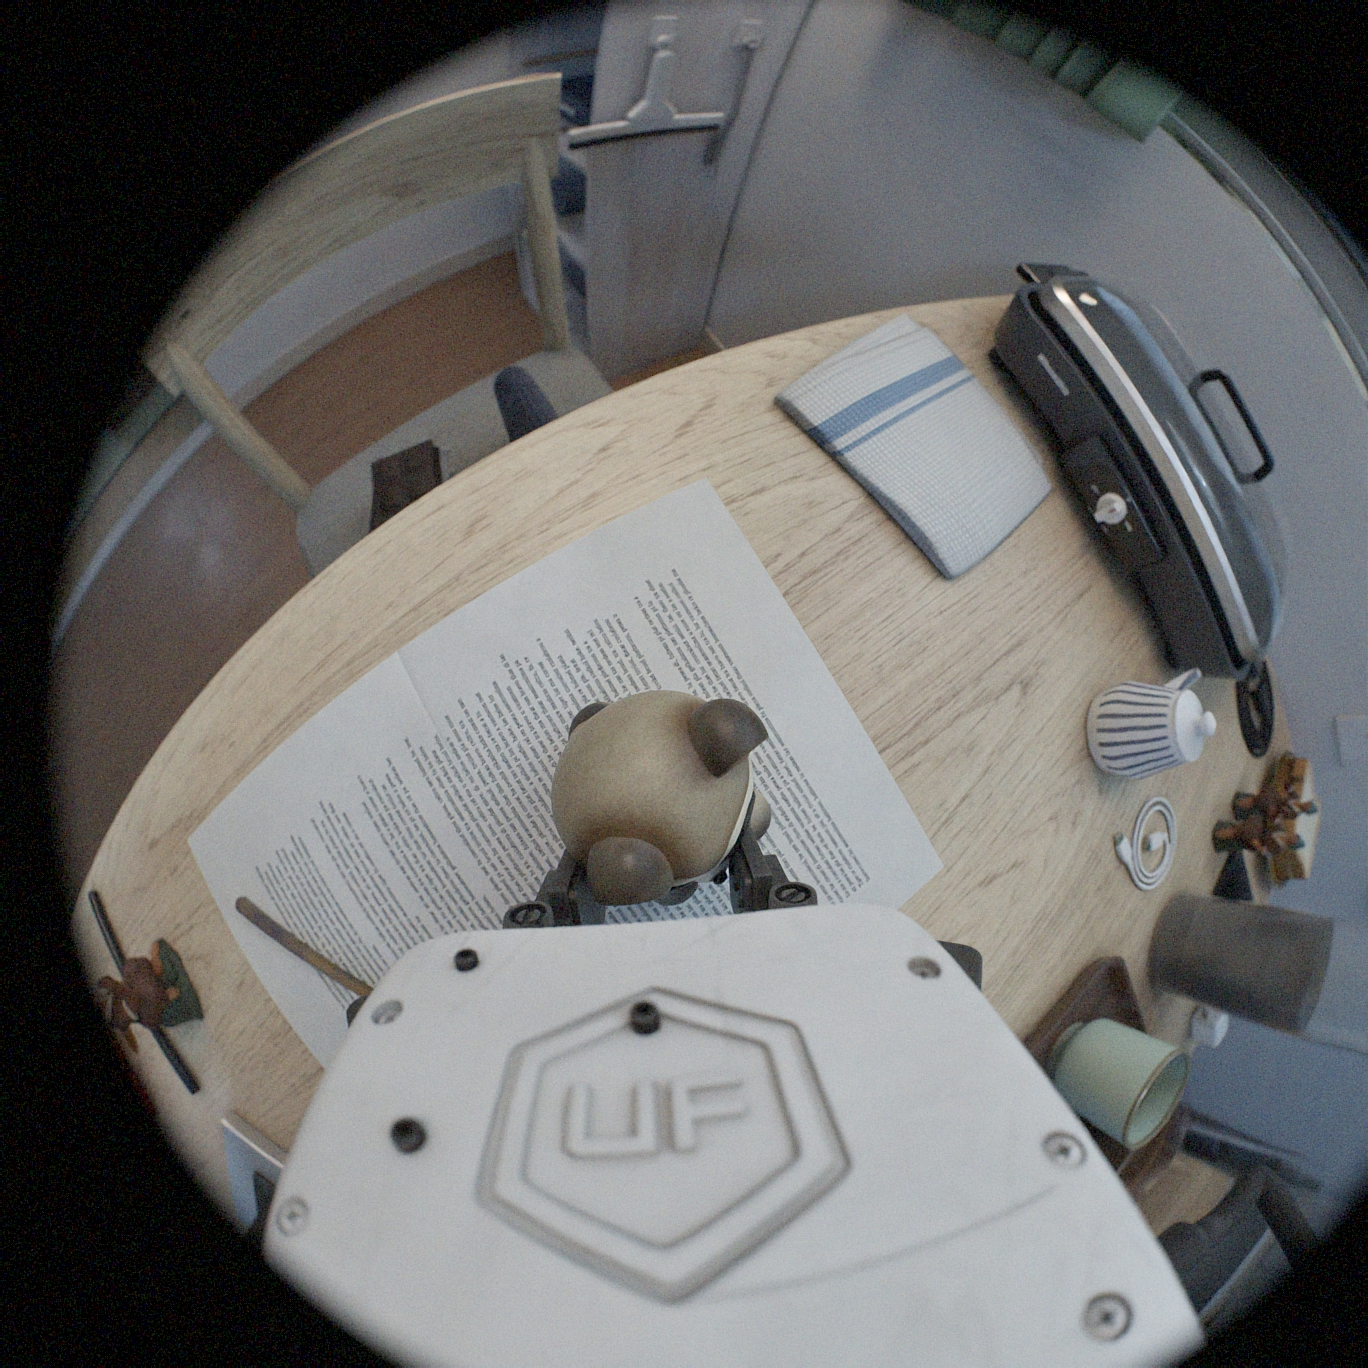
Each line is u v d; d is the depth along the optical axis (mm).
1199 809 334
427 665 174
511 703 185
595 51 274
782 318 731
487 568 185
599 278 595
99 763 400
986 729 258
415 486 310
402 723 169
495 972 60
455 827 174
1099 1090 204
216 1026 113
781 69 305
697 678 211
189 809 124
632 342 808
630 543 205
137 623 474
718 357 225
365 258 535
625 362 856
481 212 642
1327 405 219
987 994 249
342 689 161
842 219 494
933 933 240
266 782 144
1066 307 214
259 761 143
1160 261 265
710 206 554
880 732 237
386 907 160
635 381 903
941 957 70
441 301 756
